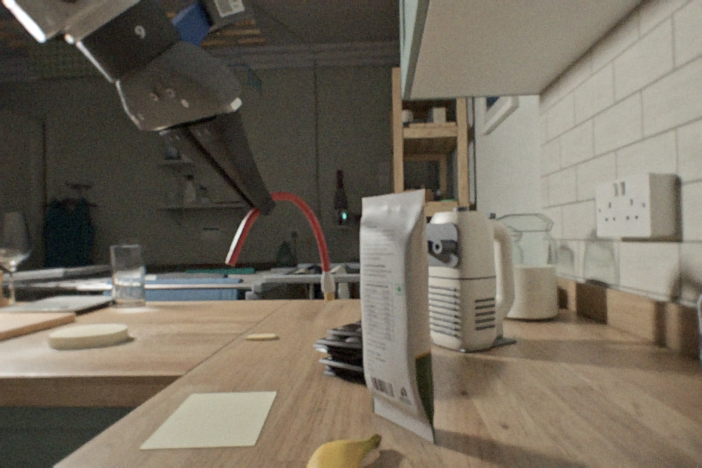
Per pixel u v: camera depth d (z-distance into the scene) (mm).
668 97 596
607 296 738
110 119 3425
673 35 583
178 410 402
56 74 2242
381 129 3293
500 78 955
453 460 305
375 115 3297
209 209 3369
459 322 582
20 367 556
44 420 565
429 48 794
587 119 829
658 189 586
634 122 677
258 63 3333
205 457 316
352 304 1020
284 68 3330
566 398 414
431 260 617
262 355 590
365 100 3303
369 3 2689
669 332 580
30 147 3331
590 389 437
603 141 772
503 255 656
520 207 1238
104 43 276
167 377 514
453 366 522
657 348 584
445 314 596
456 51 810
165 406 415
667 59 597
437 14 673
